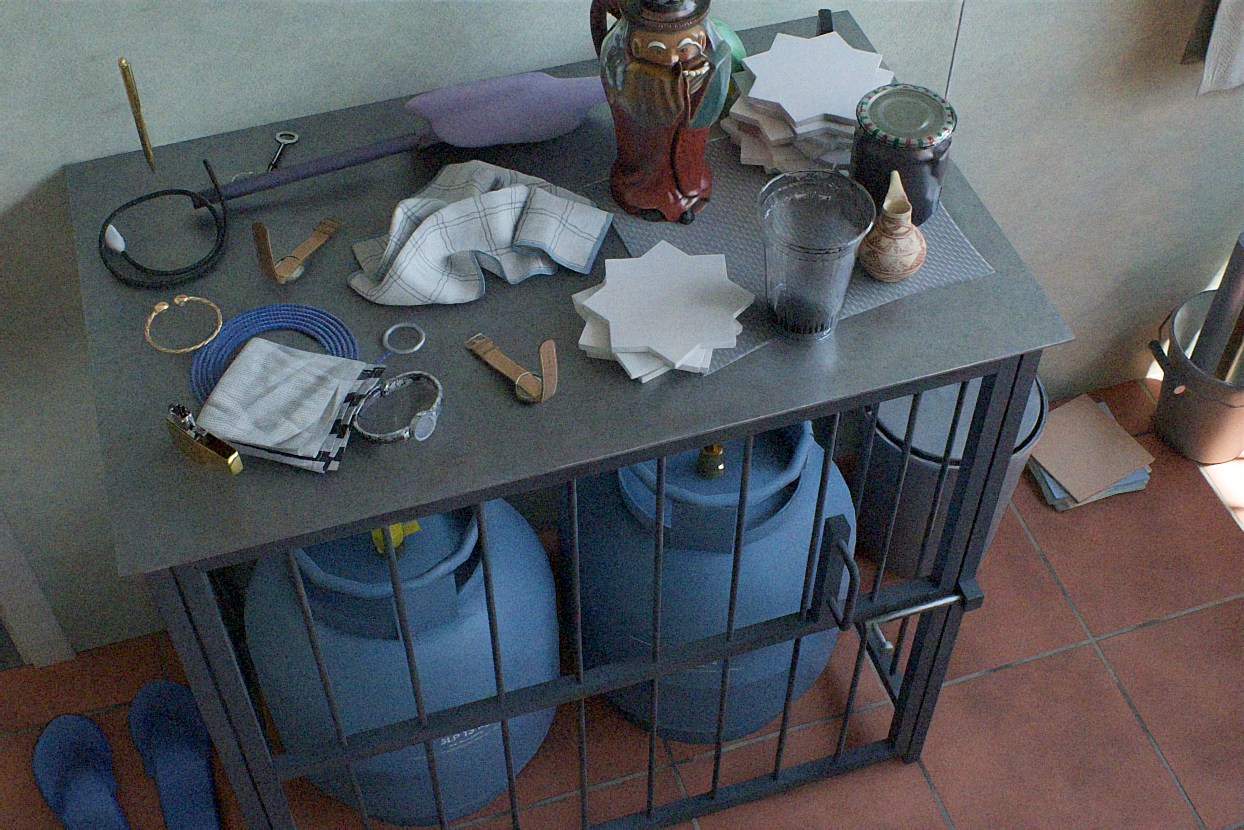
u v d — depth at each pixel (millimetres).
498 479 1275
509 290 1414
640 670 1614
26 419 1762
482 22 1560
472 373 1350
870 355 1363
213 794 1953
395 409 1323
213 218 1477
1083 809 1955
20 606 1980
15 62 1430
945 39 1770
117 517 1250
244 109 1548
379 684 1681
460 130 1488
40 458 1814
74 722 2017
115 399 1331
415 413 1321
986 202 2001
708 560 1752
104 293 1413
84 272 1430
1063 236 2101
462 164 1503
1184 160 2062
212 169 1522
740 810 1955
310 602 1696
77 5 1408
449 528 1768
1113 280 2211
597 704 2053
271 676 1728
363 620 1692
